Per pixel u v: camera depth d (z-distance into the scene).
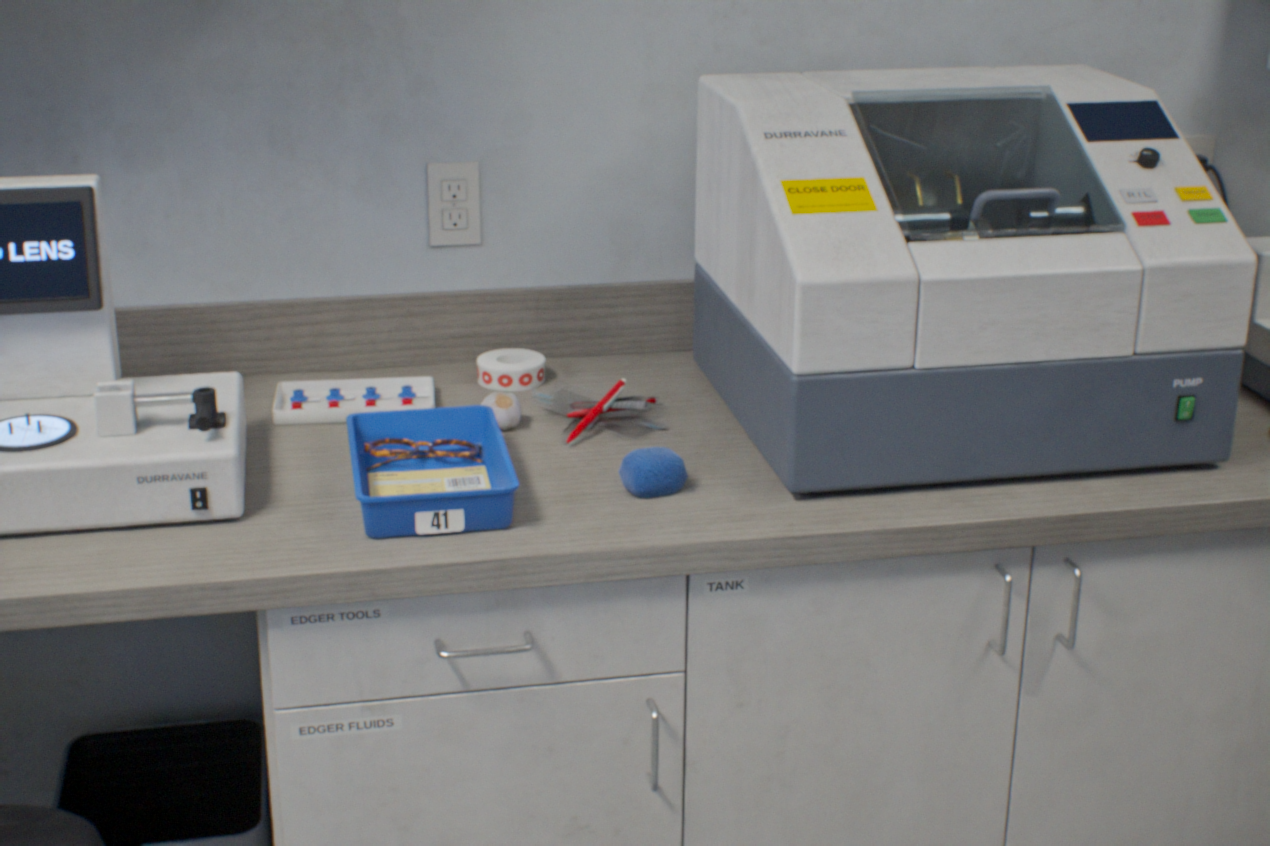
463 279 2.353
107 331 1.968
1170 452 2.003
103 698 2.465
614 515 1.895
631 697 1.907
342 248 2.305
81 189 1.911
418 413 2.050
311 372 2.334
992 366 1.919
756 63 2.329
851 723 1.977
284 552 1.799
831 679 1.951
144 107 2.191
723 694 1.929
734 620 1.898
